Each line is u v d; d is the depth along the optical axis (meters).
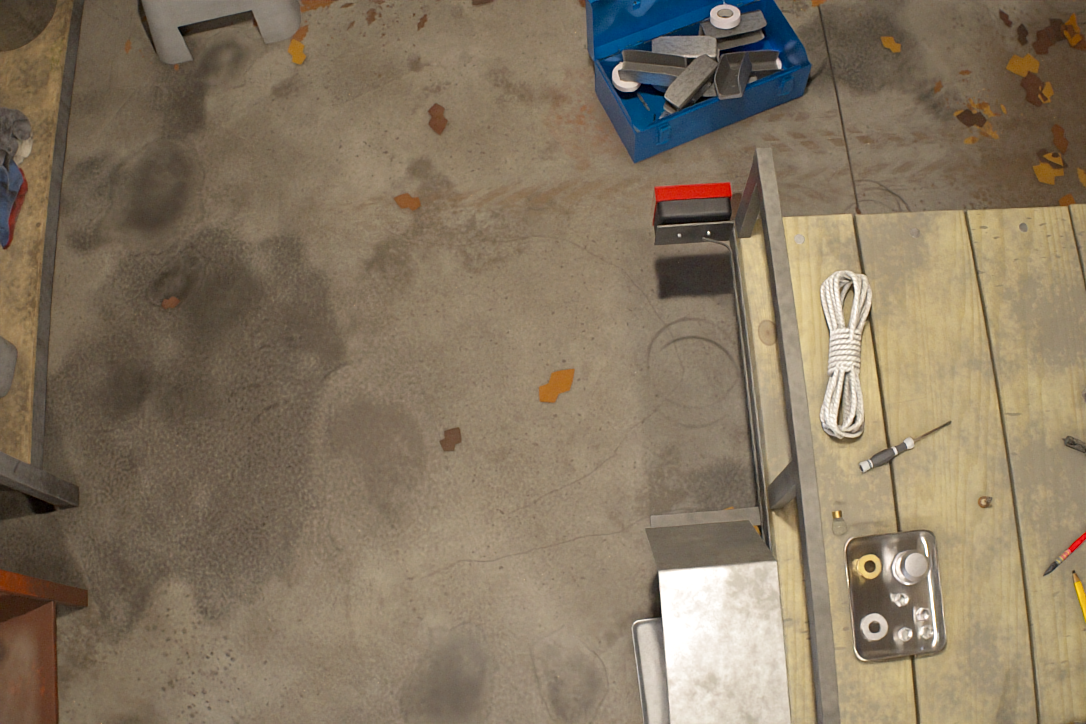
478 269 2.363
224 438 2.281
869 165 2.403
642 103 2.454
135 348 2.340
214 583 2.200
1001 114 2.432
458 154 2.437
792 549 1.704
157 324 2.353
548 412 2.276
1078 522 1.697
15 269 2.135
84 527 2.237
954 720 1.622
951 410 1.755
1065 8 2.510
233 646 2.165
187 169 2.451
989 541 1.696
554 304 2.337
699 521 1.805
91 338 2.350
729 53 2.388
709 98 2.393
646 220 2.382
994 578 1.680
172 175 2.449
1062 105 2.436
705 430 2.256
